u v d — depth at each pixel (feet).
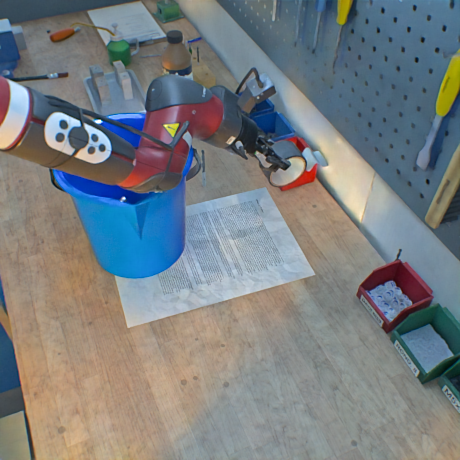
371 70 3.426
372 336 3.517
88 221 3.441
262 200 4.371
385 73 3.304
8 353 6.701
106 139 2.518
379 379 3.311
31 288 3.774
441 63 2.843
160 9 6.389
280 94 4.875
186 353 3.431
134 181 2.735
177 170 2.914
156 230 3.492
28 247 4.030
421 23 2.891
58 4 6.674
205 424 3.120
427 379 3.253
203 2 5.986
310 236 4.108
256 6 4.676
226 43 5.718
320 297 3.725
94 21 6.403
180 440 3.057
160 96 2.865
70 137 2.340
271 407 3.189
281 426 3.112
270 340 3.495
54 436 3.071
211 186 4.484
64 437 3.068
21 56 5.886
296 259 3.953
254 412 3.169
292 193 4.428
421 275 3.682
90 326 3.565
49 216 4.247
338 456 2.998
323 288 3.777
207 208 4.308
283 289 3.771
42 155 2.331
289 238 4.092
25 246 4.036
